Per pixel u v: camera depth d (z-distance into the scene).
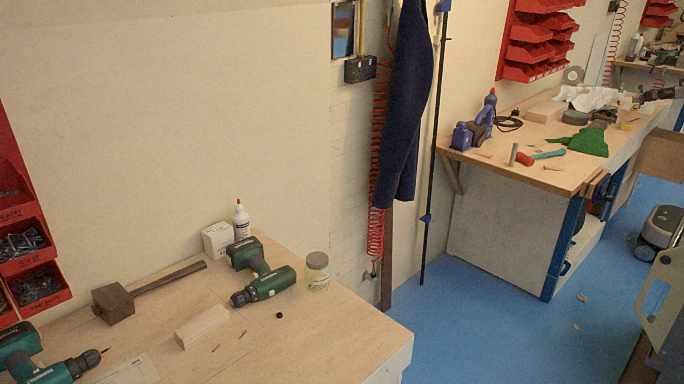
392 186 1.930
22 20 0.953
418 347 2.287
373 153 1.955
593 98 2.980
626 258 2.986
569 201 2.289
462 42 2.240
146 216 1.308
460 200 2.775
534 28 2.526
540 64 2.776
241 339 1.164
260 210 1.635
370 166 2.042
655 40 5.385
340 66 1.671
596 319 2.483
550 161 2.192
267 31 1.384
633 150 2.697
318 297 1.309
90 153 1.132
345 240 2.109
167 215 1.358
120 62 1.107
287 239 1.802
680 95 2.514
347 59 1.685
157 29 1.143
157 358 1.107
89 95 1.083
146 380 1.049
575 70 3.409
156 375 1.062
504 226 2.618
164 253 1.399
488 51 2.471
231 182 1.492
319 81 1.620
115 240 1.265
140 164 1.238
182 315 1.237
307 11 1.469
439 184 2.615
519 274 2.658
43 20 0.977
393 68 1.712
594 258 2.980
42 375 0.988
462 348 2.286
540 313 2.517
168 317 1.230
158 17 1.135
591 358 2.244
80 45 1.032
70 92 1.051
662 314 1.665
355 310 1.264
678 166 2.987
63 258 1.177
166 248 1.398
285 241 1.798
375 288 2.497
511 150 2.307
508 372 2.160
